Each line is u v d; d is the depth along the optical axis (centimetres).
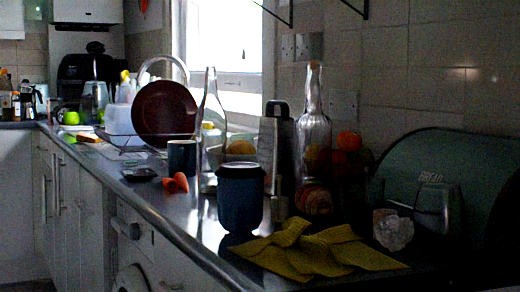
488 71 134.7
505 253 107.7
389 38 165.0
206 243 114.4
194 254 114.2
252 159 164.6
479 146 121.3
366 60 174.8
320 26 196.5
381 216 115.8
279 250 102.1
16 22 383.4
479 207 109.5
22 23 384.7
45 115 392.8
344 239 115.9
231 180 117.1
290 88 216.3
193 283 121.9
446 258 106.3
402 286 97.3
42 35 420.1
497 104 132.8
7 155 361.9
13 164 363.5
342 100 184.0
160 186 168.2
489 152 117.4
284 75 220.0
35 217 370.9
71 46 415.3
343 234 117.6
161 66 357.6
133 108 221.3
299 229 109.6
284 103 153.3
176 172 180.7
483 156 117.1
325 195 133.4
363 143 177.7
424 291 99.0
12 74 415.6
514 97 128.7
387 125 167.2
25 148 365.1
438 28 148.1
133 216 183.0
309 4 202.2
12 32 383.5
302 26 206.9
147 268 172.3
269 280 94.8
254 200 118.2
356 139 160.7
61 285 302.7
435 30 149.0
